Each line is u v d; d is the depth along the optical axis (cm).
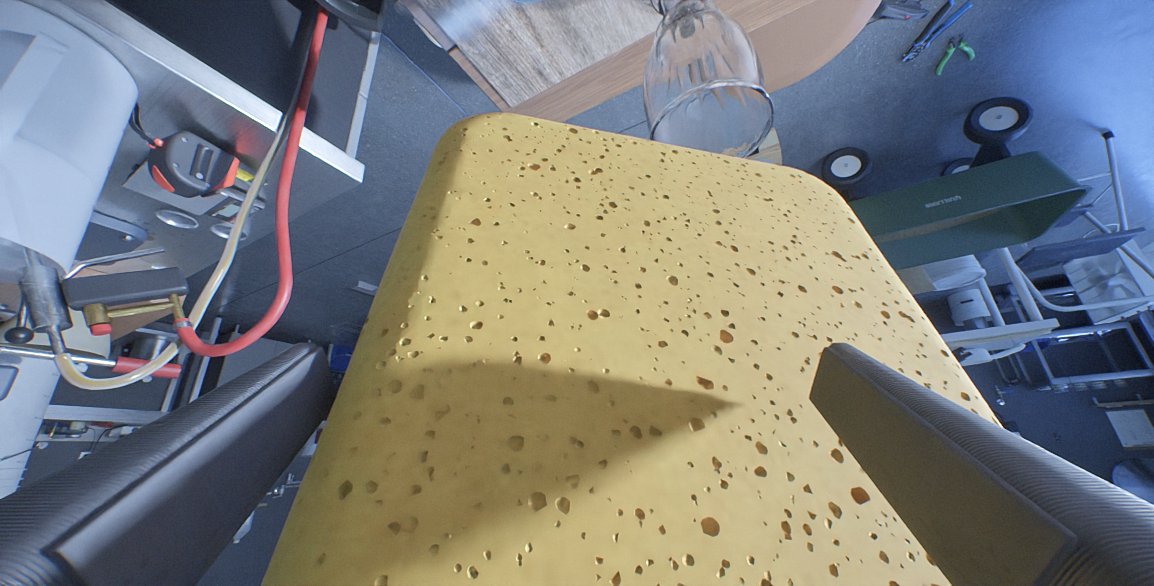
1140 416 329.4
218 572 350.0
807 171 203.3
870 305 9.9
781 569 5.6
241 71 55.7
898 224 167.9
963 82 157.4
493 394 6.3
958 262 211.7
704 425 6.8
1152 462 318.8
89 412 268.8
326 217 220.2
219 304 322.6
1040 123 179.9
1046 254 198.5
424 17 36.8
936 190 166.7
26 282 39.6
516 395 6.3
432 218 8.5
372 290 301.4
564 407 6.4
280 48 61.5
